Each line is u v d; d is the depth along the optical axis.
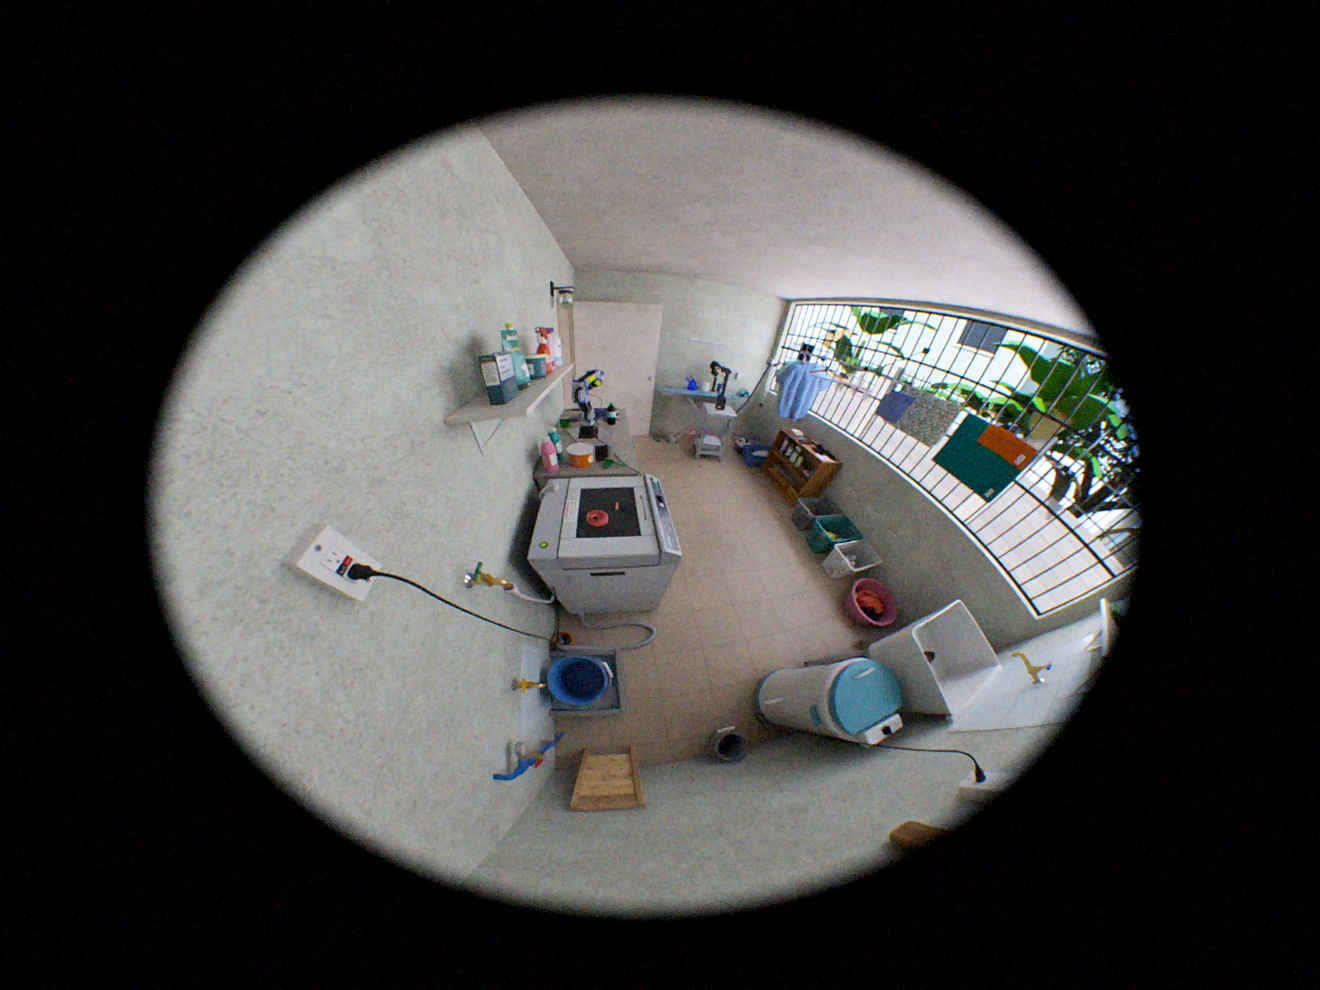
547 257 0.904
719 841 0.187
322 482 0.192
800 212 0.408
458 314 0.416
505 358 0.487
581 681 1.086
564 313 2.014
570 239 0.939
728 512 2.325
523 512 1.074
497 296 0.569
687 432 3.560
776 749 0.703
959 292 0.433
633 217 0.672
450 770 0.226
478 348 0.562
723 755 0.727
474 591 0.591
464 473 0.590
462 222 0.243
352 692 0.157
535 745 0.629
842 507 2.035
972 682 0.412
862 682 0.597
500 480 0.832
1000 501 1.473
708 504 2.399
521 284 0.714
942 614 0.775
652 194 0.452
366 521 0.272
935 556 1.117
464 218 0.239
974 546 0.847
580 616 1.375
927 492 1.230
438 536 0.468
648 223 0.738
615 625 1.398
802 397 2.118
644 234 0.890
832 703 0.563
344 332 0.163
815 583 1.711
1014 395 1.053
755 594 1.639
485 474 0.715
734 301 2.125
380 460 0.301
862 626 1.382
